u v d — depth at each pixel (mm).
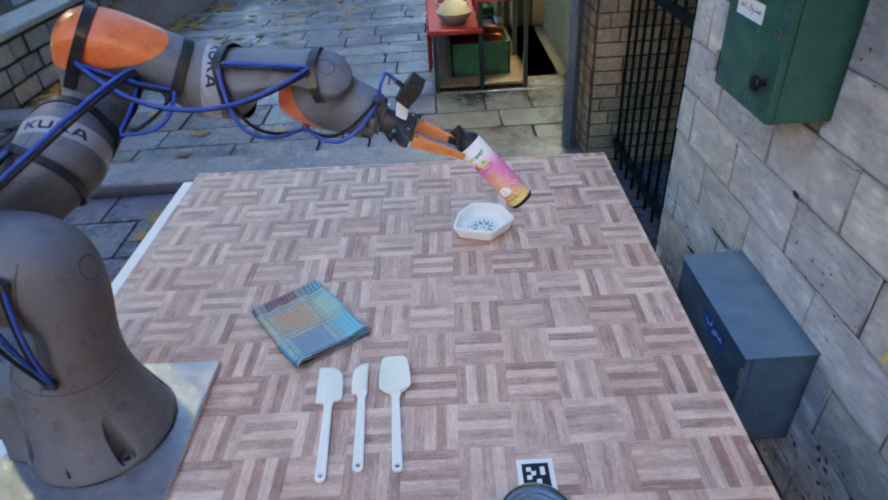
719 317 1513
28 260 823
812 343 1409
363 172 1899
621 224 1587
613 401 1109
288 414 1121
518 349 1230
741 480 966
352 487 989
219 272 1498
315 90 1104
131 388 1023
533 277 1421
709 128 1882
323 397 1139
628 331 1257
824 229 1341
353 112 1162
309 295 1388
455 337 1267
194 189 1861
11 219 851
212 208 1760
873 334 1209
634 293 1356
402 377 1163
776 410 1494
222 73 1084
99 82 989
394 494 975
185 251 1582
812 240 1389
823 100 1267
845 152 1255
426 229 1613
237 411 1132
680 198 2148
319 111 1146
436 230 1606
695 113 1977
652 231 2973
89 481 996
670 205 2252
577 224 1597
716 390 1118
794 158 1438
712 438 1033
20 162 833
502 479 988
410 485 987
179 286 1459
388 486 988
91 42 1008
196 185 1882
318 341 1257
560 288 1383
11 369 951
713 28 1813
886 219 1150
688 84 2016
